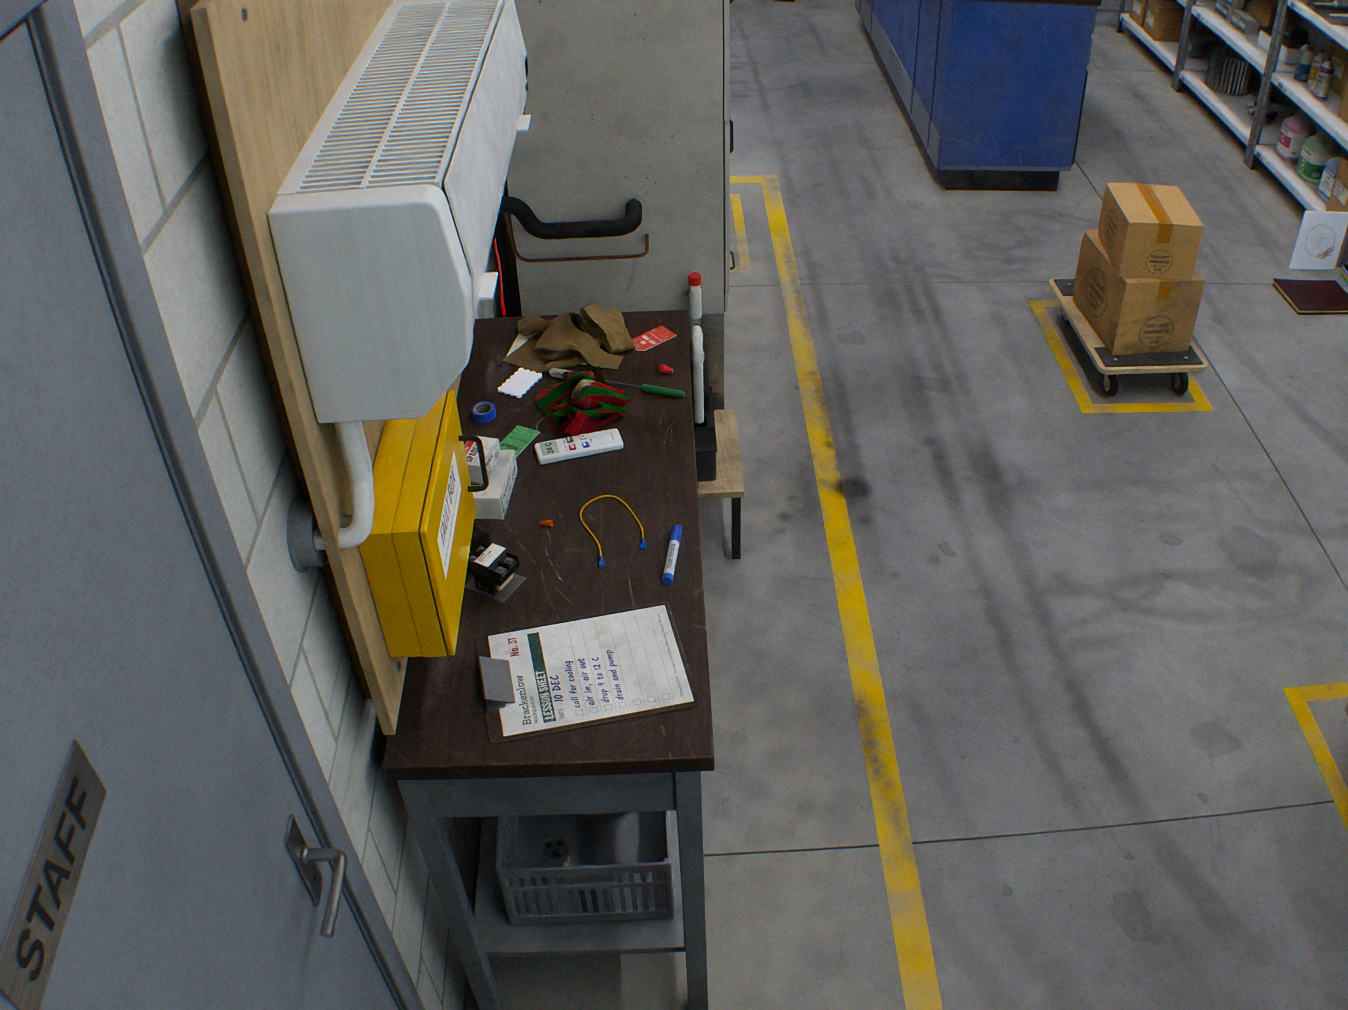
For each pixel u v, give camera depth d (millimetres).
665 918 2257
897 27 5628
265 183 1185
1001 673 3018
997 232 4804
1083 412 3863
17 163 802
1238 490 3567
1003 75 4741
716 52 2767
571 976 2390
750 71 6189
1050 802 2715
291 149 1271
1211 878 2542
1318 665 3019
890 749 2840
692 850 1915
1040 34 4622
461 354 1323
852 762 2812
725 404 3884
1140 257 3661
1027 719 2904
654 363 2495
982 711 2925
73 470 904
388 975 1797
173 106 1066
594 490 2187
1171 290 3725
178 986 1031
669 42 2743
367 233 1213
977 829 2664
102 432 959
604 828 2406
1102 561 3329
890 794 2741
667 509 2147
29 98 813
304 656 1476
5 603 788
